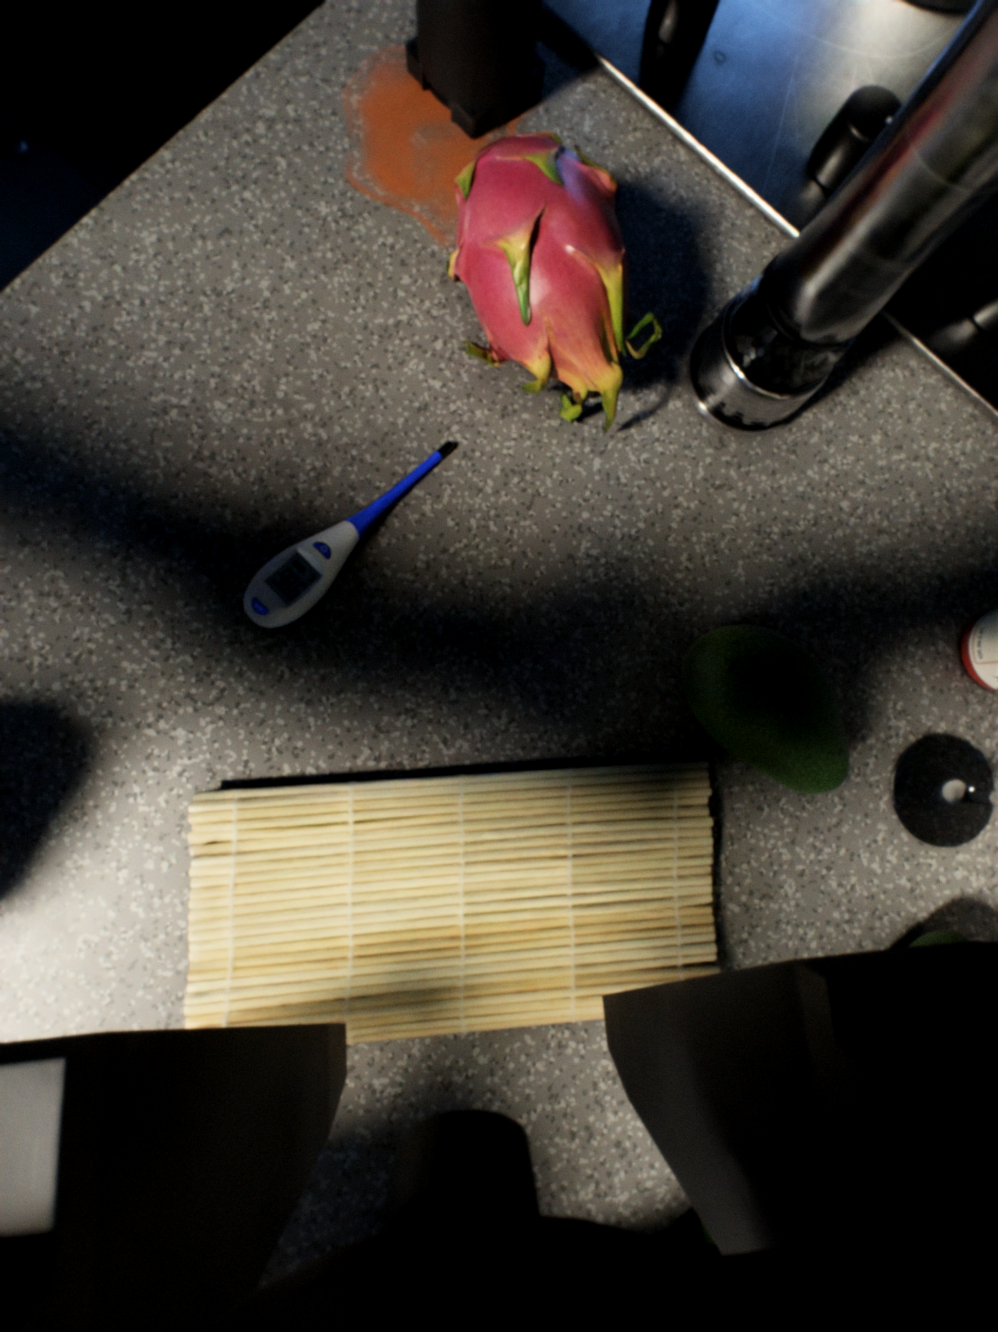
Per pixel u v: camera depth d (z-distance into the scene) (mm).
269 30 1267
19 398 269
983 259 319
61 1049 54
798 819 288
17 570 263
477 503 286
